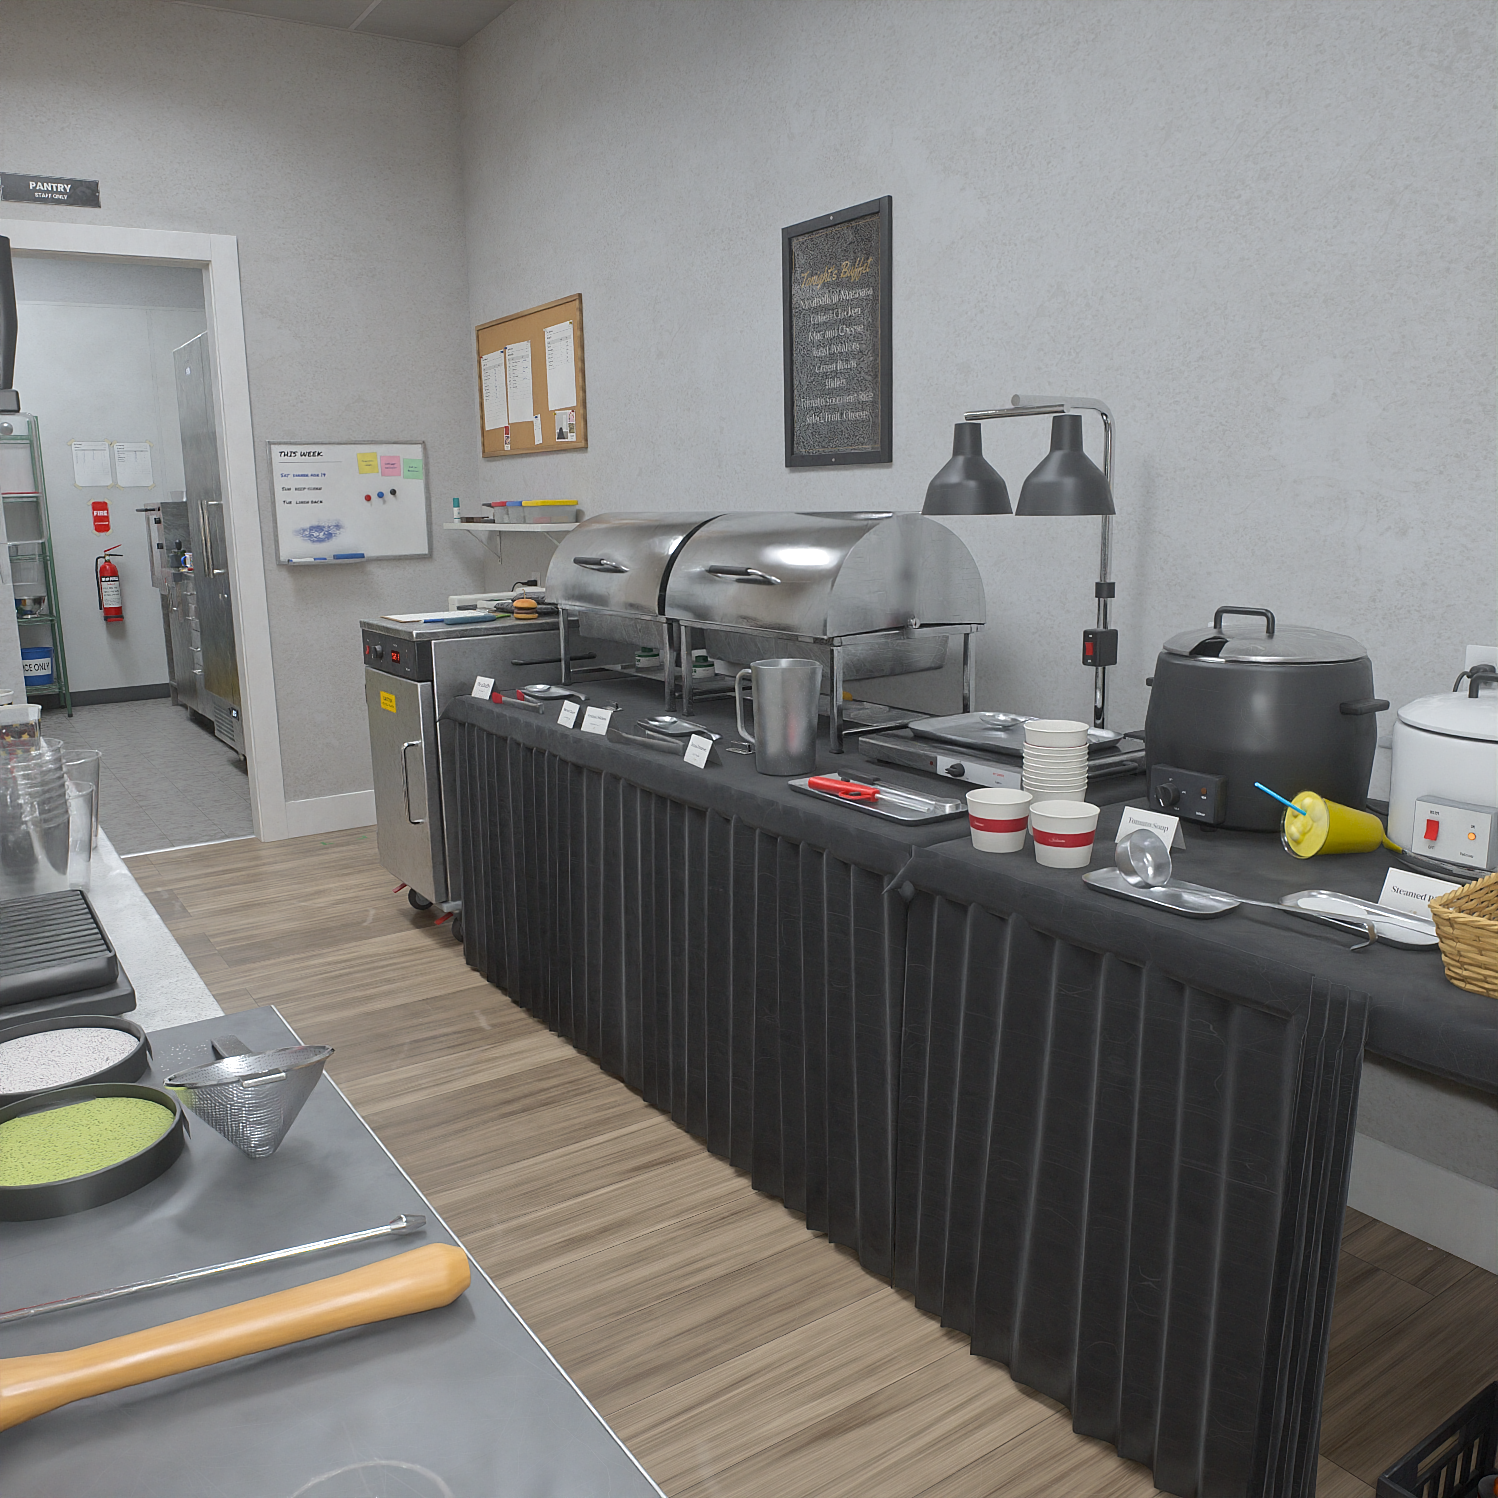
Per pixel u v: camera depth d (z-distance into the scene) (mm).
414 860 3610
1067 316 2493
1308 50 2007
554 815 2871
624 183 3831
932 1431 1694
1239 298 2174
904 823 1939
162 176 4240
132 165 4184
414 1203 598
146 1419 454
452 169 4791
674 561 2945
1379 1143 2142
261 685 4674
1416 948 1367
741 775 2321
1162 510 2367
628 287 3889
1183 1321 1512
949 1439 1679
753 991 2255
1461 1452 1502
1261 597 2216
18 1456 435
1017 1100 1713
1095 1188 1598
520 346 4552
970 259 2689
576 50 3974
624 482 4063
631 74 3720
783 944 2136
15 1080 706
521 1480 425
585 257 4092
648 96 3658
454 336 4898
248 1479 425
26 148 4004
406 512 4888
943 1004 1820
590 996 2805
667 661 2995
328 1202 600
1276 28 2047
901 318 2892
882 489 3024
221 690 5907
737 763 2426
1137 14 2264
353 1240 561
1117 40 2307
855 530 2461
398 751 3606
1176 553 2353
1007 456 2676
